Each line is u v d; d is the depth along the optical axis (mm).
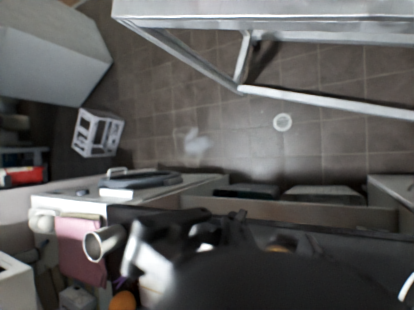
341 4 294
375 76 1008
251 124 1309
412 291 292
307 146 1164
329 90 1100
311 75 1136
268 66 1242
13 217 909
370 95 1020
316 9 308
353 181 1071
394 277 301
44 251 912
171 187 969
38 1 1523
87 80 1825
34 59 1446
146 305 542
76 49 1568
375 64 1005
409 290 294
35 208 930
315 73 1127
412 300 292
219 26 427
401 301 93
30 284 470
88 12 2014
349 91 1059
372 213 586
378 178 827
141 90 1737
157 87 1653
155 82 1660
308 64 1141
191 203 876
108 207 604
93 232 506
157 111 1666
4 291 429
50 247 884
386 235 316
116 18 520
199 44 1454
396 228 562
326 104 989
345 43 970
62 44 1480
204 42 1435
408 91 954
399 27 291
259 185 1270
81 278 717
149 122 1713
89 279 695
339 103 964
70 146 2287
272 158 1259
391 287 303
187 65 1510
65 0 2186
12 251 901
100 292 730
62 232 758
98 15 1947
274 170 1257
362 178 1052
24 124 2638
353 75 1048
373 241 311
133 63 1766
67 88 1794
